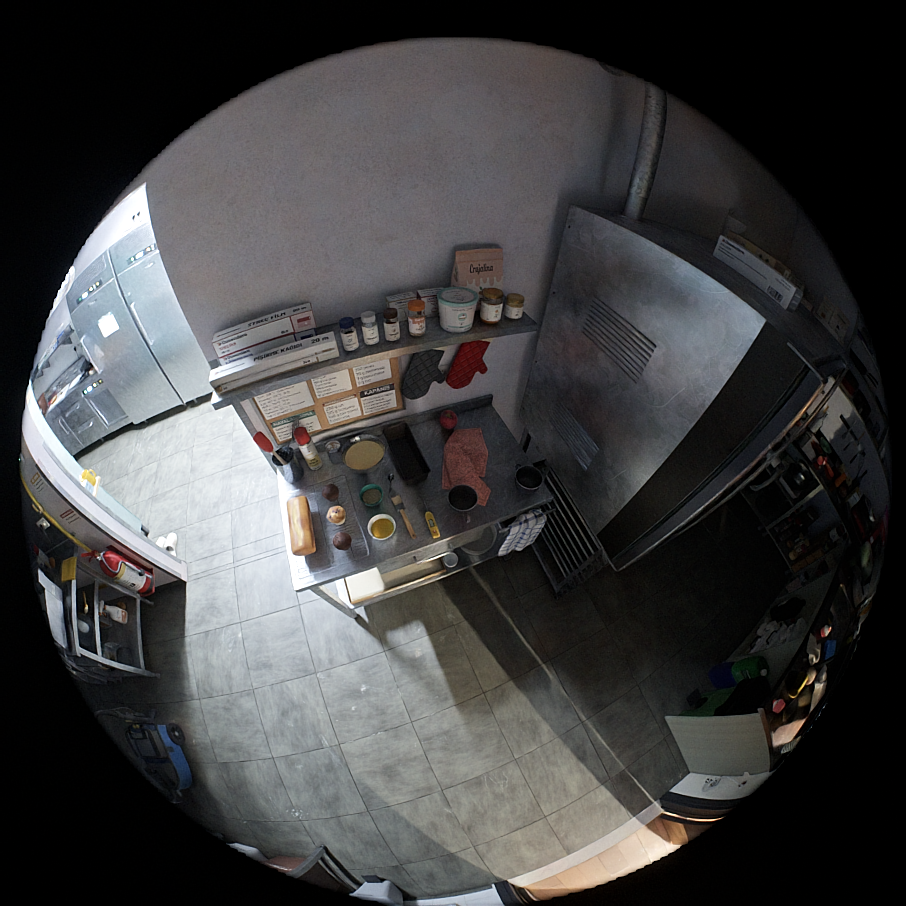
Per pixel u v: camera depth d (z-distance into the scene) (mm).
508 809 1213
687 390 737
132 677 1327
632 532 1108
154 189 377
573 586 1687
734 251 667
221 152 424
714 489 727
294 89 350
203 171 441
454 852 1027
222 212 573
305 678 1600
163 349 2180
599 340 997
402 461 1453
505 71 458
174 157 328
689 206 1028
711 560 2119
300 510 1181
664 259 646
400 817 1164
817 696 654
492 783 1314
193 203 502
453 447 1462
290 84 322
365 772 1316
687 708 1497
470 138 661
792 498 1902
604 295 899
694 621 1847
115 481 2248
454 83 485
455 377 1409
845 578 1055
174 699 1345
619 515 1161
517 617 1894
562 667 1714
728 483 680
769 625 1546
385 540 1234
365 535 1240
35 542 750
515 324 1045
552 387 1355
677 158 789
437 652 1756
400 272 969
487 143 686
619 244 757
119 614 1349
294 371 859
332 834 1032
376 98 477
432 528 1256
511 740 1466
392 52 321
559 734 1479
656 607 1922
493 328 1020
